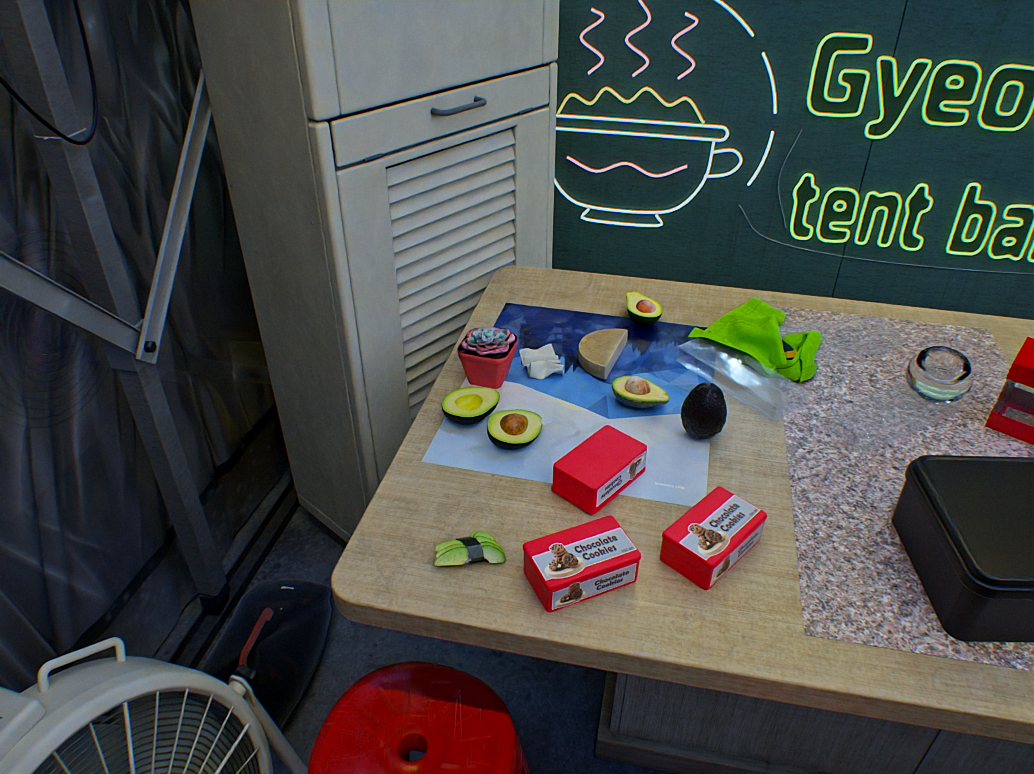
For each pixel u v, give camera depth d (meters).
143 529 2.039
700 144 2.088
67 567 1.926
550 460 1.134
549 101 1.616
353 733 1.085
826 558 0.975
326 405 1.646
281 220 1.432
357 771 1.041
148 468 2.243
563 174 2.222
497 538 1.006
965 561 0.839
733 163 2.097
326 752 1.062
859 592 0.929
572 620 0.898
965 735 1.279
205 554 1.680
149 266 2.383
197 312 3.007
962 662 0.846
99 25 3.464
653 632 0.884
